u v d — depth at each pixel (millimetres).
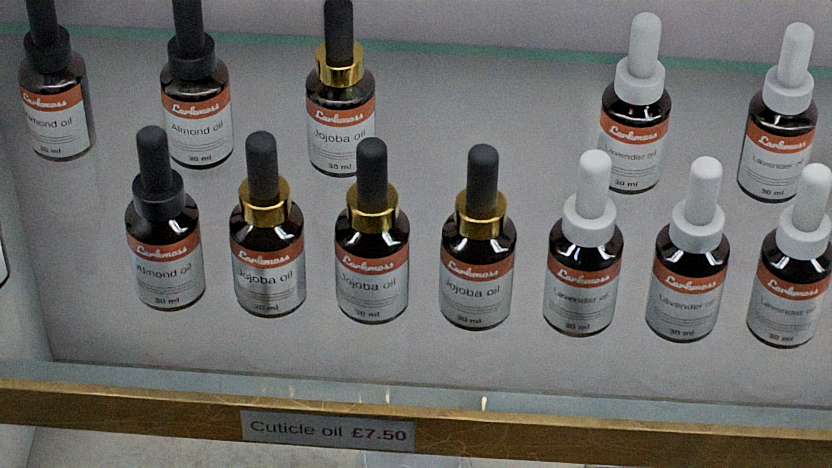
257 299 789
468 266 763
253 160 740
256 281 780
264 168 743
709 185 730
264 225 761
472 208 752
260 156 737
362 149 735
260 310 794
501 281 774
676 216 753
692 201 740
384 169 742
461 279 771
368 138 739
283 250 767
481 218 751
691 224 750
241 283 787
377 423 766
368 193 749
